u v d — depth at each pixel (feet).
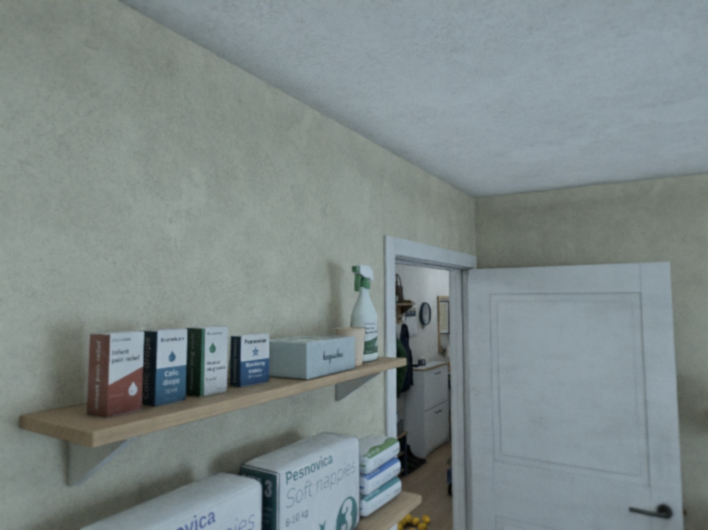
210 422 3.277
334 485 3.444
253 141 3.763
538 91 4.097
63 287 2.499
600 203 7.438
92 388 2.291
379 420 5.245
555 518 6.964
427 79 3.871
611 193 7.371
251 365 3.091
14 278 2.307
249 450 3.574
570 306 7.060
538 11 2.954
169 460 2.989
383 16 3.006
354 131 5.066
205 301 3.289
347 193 4.901
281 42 3.307
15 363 2.293
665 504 6.279
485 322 7.705
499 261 8.150
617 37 3.247
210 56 3.425
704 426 6.591
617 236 7.290
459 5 2.894
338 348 3.646
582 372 6.915
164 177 3.054
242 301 3.585
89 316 2.607
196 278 3.233
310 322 4.278
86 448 2.400
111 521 2.307
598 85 3.981
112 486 2.671
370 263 5.234
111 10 2.794
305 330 4.212
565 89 4.058
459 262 7.505
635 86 3.999
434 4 2.884
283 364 3.382
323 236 4.508
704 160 6.141
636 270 6.642
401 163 6.007
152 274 2.950
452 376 8.103
